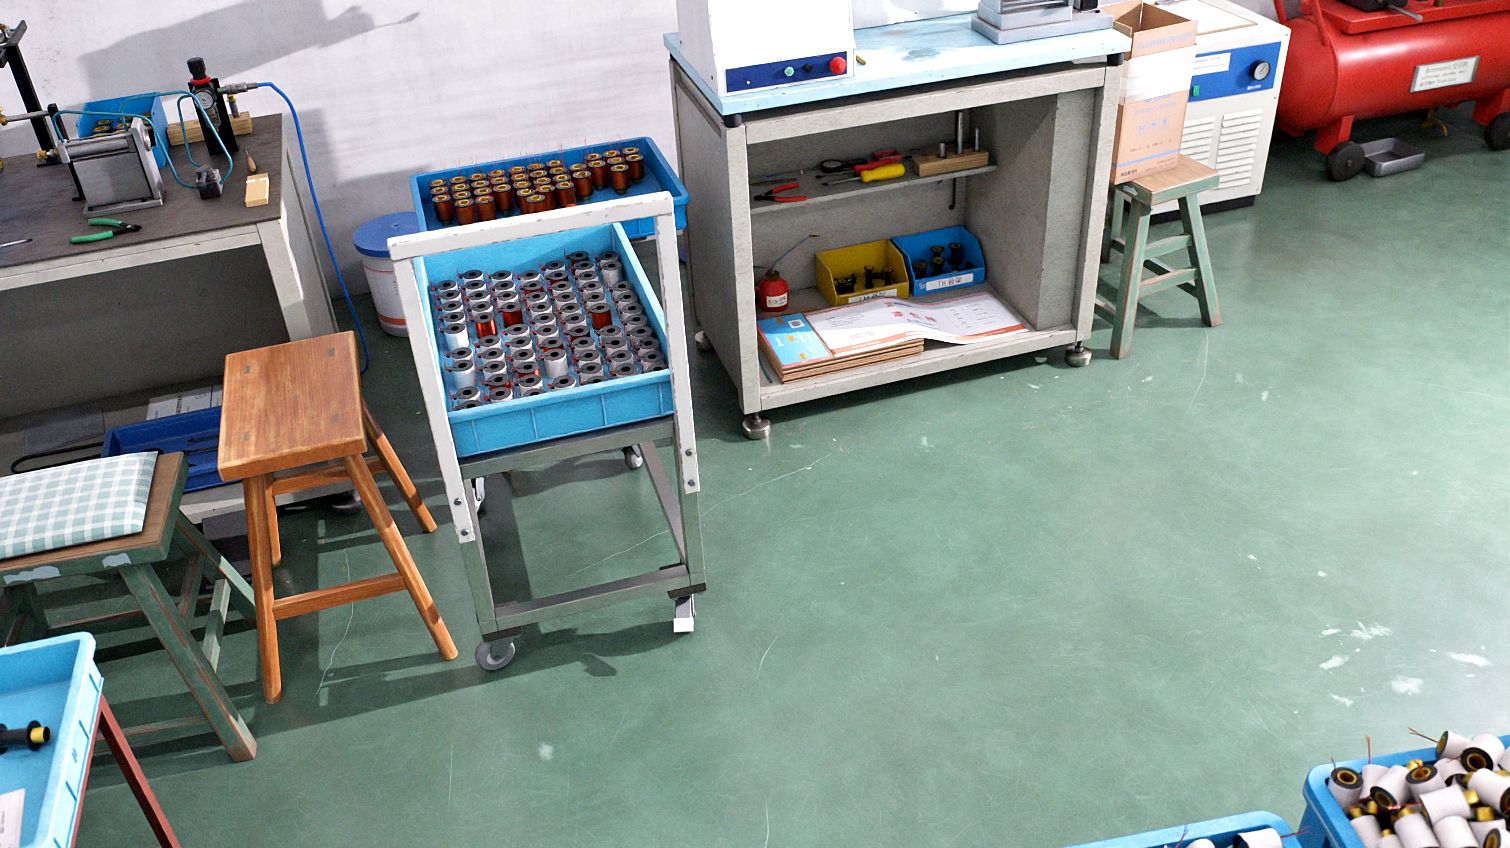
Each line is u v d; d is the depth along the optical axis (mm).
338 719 2261
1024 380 3071
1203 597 2417
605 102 3524
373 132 3368
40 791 1529
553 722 2234
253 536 2164
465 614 2476
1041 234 2930
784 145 3050
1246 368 3069
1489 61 3869
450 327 2314
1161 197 2950
